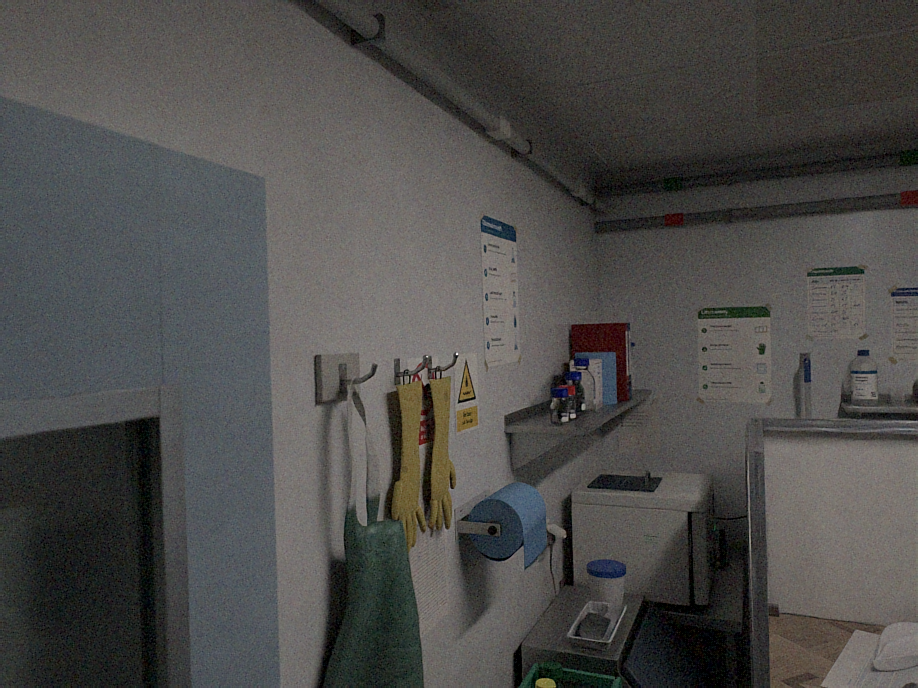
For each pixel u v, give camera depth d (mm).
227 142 960
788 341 2885
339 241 1214
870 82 2052
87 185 610
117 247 637
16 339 548
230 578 762
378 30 1241
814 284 2841
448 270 1642
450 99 1581
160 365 679
